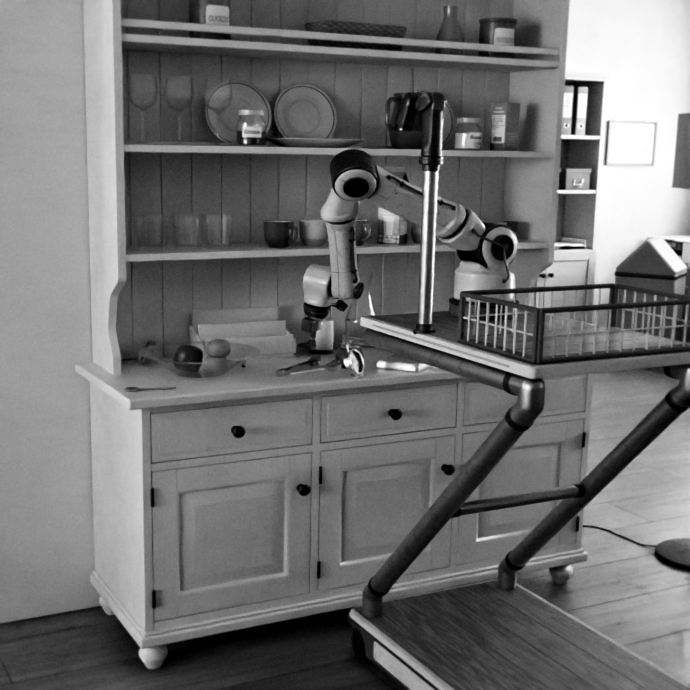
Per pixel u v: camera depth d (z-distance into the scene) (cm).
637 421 542.8
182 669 277.6
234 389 267.2
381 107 322.4
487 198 345.9
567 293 690.7
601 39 707.2
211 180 302.7
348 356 283.0
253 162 307.3
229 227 307.8
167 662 281.2
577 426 323.3
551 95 324.0
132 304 299.3
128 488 274.1
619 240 747.3
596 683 246.2
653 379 644.5
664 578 342.6
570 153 706.1
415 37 323.1
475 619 278.7
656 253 668.2
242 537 278.8
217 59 296.7
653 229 759.4
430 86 328.5
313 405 280.6
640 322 680.2
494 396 306.7
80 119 284.8
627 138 731.2
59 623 302.9
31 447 296.0
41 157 282.2
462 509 248.1
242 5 296.9
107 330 283.1
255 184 308.9
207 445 268.9
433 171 238.7
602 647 264.1
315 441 283.0
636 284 677.2
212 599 278.3
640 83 728.9
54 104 281.1
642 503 415.7
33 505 299.4
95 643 291.2
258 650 288.8
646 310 677.1
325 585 293.3
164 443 263.5
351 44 292.0
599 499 419.6
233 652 287.4
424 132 237.8
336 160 248.4
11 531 298.0
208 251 283.0
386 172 250.9
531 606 287.2
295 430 279.4
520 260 343.6
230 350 282.7
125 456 274.1
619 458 251.9
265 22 300.8
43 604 306.4
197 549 273.6
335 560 293.2
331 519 290.0
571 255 685.2
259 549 281.8
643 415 555.4
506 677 248.2
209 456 270.3
